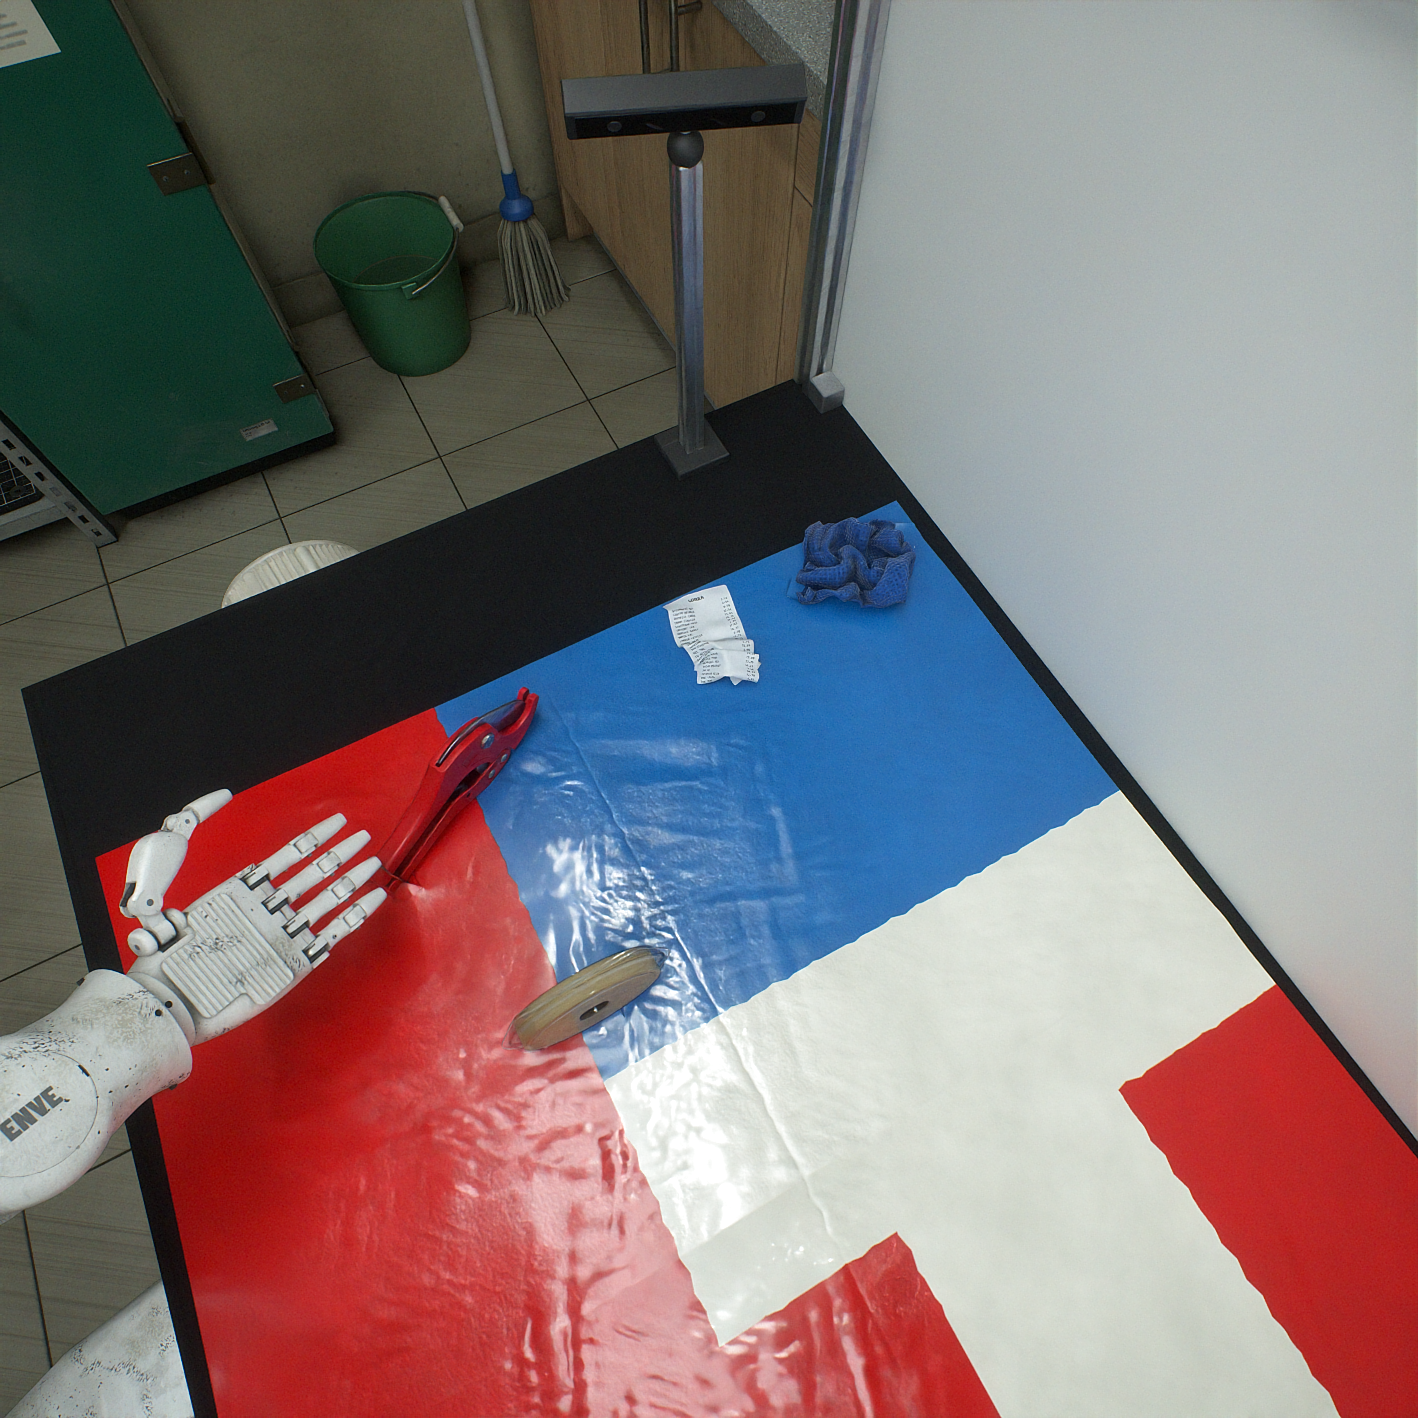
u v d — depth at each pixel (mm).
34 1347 1226
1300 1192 677
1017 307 691
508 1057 713
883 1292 648
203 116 1630
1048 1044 719
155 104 1207
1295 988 740
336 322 2033
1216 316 543
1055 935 756
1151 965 744
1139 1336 638
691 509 940
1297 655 597
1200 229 528
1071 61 557
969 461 833
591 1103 699
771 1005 731
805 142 1090
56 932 1459
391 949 747
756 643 872
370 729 832
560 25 1625
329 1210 668
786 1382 626
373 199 1848
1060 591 794
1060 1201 673
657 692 849
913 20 660
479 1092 702
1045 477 747
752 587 898
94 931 753
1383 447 487
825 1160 682
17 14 1074
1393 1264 658
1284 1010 732
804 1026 724
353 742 826
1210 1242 663
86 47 1128
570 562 911
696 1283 649
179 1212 666
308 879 618
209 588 1736
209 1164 680
